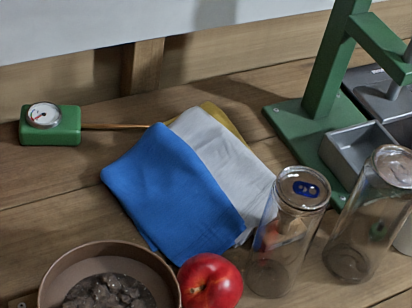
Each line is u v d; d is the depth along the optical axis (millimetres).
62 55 828
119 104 865
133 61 846
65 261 577
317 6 933
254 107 911
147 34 815
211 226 731
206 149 783
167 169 754
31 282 663
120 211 746
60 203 737
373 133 871
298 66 995
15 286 656
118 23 779
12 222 708
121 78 904
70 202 741
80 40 769
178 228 731
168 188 745
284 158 854
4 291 650
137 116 855
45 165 771
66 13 730
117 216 740
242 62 1013
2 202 723
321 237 775
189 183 744
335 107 925
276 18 976
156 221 729
